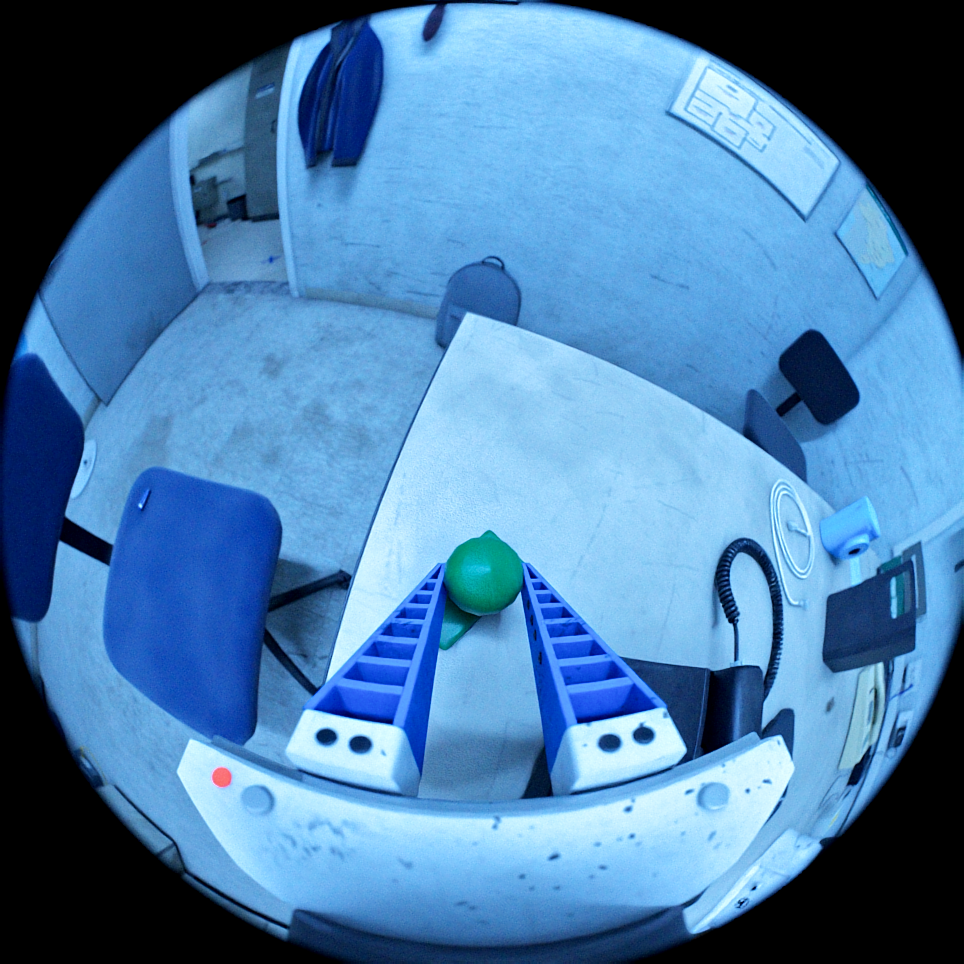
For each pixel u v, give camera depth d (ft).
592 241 2.753
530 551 0.592
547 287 3.487
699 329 3.276
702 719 0.407
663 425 0.825
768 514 0.815
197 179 3.368
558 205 2.446
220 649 1.023
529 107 1.354
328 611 2.537
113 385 2.437
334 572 2.691
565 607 0.314
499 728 0.449
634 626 0.571
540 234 2.840
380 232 3.039
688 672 0.459
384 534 0.548
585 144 1.662
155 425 2.669
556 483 0.664
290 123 1.218
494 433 0.681
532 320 4.007
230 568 1.197
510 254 3.168
